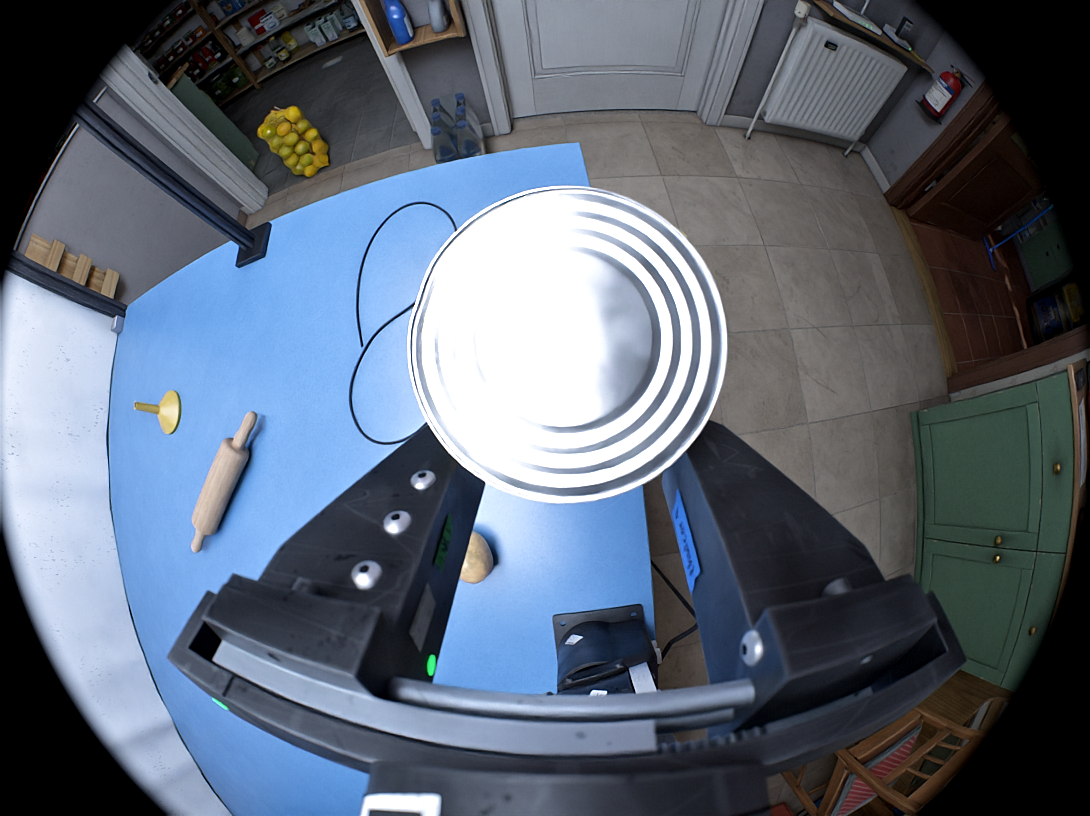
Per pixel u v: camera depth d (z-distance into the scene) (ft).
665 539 3.720
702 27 2.835
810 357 3.854
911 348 3.744
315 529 0.247
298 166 4.498
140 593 1.286
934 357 3.688
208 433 1.363
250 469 1.321
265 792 1.057
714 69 3.448
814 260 4.009
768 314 3.958
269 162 4.959
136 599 1.283
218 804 0.950
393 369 1.327
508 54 3.392
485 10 2.524
